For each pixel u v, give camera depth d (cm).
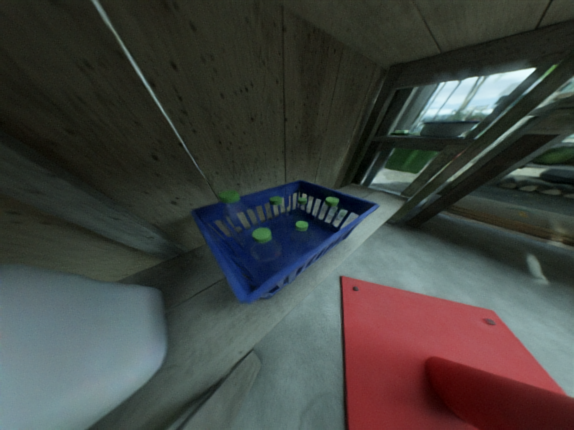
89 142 22.2
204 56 23.6
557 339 37.7
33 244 25.8
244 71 28.0
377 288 48.9
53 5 15.0
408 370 32.3
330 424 26.9
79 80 18.5
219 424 14.6
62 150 21.2
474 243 69.4
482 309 43.1
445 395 27.6
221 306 28.5
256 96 32.2
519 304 45.2
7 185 16.7
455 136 66.6
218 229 37.1
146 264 44.0
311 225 51.8
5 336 11.2
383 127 70.0
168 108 25.0
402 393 29.5
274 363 34.0
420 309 43.2
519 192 125.0
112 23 17.4
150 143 26.5
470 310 42.9
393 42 35.9
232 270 17.4
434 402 28.5
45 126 19.1
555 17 28.0
